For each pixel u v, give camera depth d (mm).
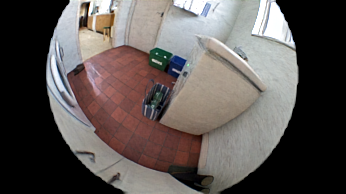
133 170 123
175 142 569
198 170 305
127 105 711
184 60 1531
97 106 512
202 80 304
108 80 824
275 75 172
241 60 211
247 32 552
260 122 183
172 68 1336
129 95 816
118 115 579
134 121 611
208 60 255
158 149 468
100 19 1571
